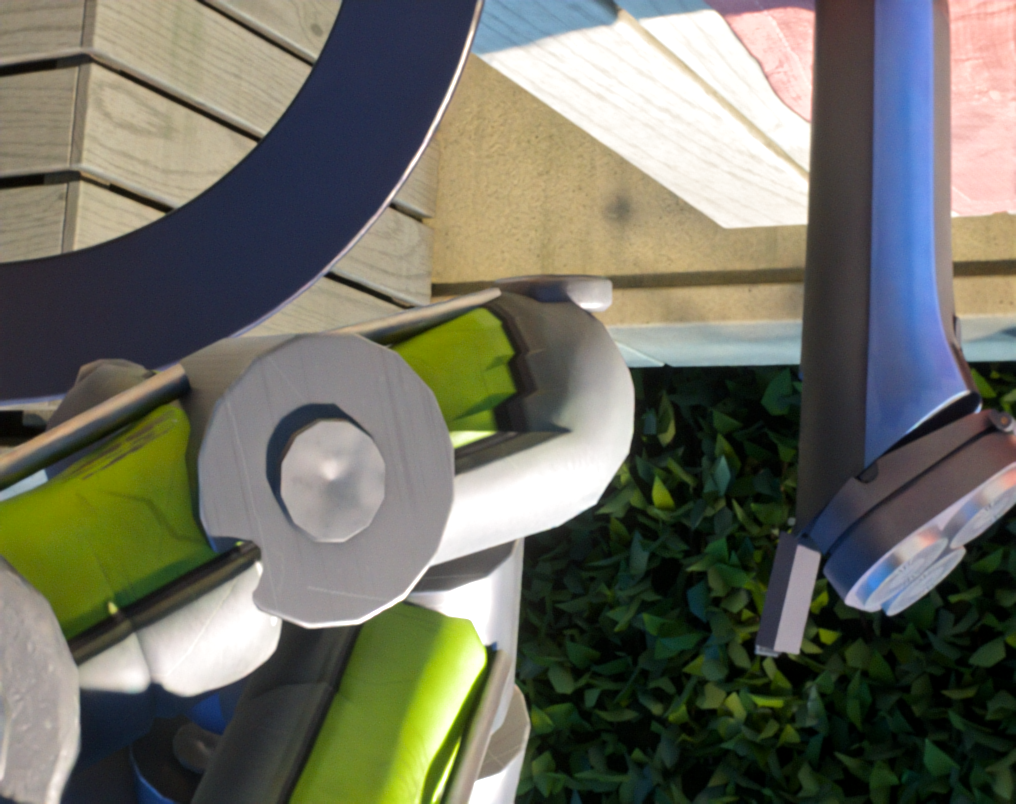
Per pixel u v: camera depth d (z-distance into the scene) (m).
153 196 1.758
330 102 0.255
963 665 2.467
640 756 2.501
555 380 0.128
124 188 1.869
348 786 0.124
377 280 2.125
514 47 0.627
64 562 0.115
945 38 0.517
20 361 0.264
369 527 0.121
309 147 0.257
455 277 2.262
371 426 0.121
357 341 0.120
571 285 0.131
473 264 2.253
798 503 0.502
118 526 0.116
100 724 0.115
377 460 0.120
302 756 0.124
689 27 0.596
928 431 0.500
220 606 0.116
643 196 2.160
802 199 0.800
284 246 0.261
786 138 0.712
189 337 0.265
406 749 0.130
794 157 0.737
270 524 0.118
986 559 2.315
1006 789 2.272
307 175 0.258
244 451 0.117
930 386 0.488
